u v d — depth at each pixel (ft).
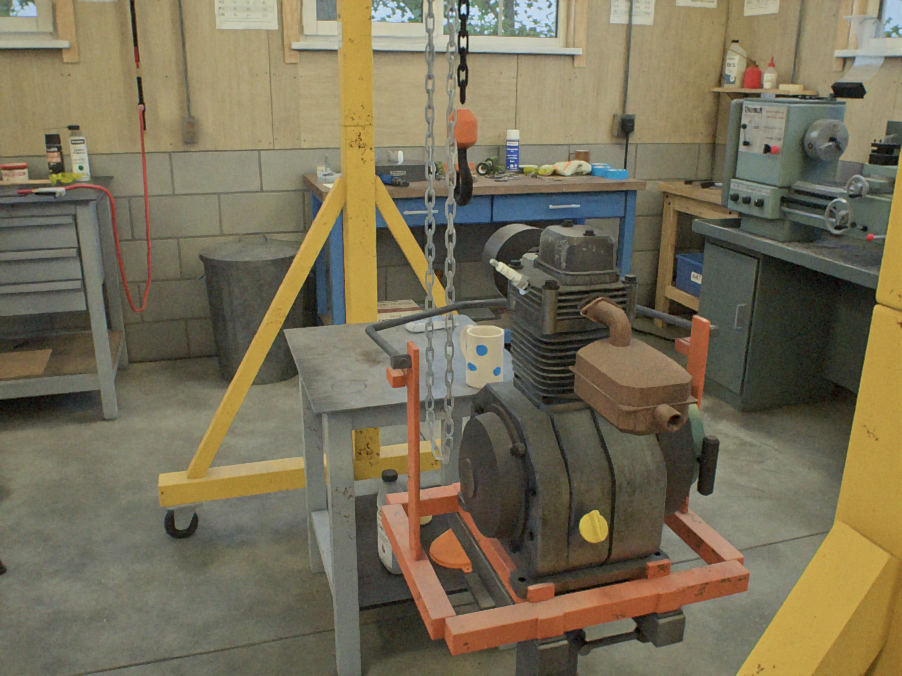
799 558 7.548
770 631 1.681
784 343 10.766
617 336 2.861
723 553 3.413
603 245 3.051
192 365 12.465
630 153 14.049
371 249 7.393
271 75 11.858
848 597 1.562
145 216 11.372
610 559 3.189
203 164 11.948
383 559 6.270
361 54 6.836
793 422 10.589
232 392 7.464
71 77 11.049
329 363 5.965
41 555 7.459
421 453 8.212
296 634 6.466
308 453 6.894
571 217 11.923
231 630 6.498
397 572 6.163
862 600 1.539
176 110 11.603
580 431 3.134
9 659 6.094
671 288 14.105
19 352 10.963
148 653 6.210
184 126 11.550
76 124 10.852
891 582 1.550
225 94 11.742
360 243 7.344
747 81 12.828
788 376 10.968
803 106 9.990
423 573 3.263
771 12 12.723
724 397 11.250
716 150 14.473
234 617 6.657
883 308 1.555
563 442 3.090
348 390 5.457
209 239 12.312
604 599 3.109
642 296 15.028
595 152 13.839
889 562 1.529
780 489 8.840
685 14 13.564
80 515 8.163
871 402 1.600
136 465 9.243
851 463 1.666
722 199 11.264
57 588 6.979
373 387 5.514
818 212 9.870
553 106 13.349
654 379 2.639
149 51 11.254
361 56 6.841
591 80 13.415
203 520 8.118
